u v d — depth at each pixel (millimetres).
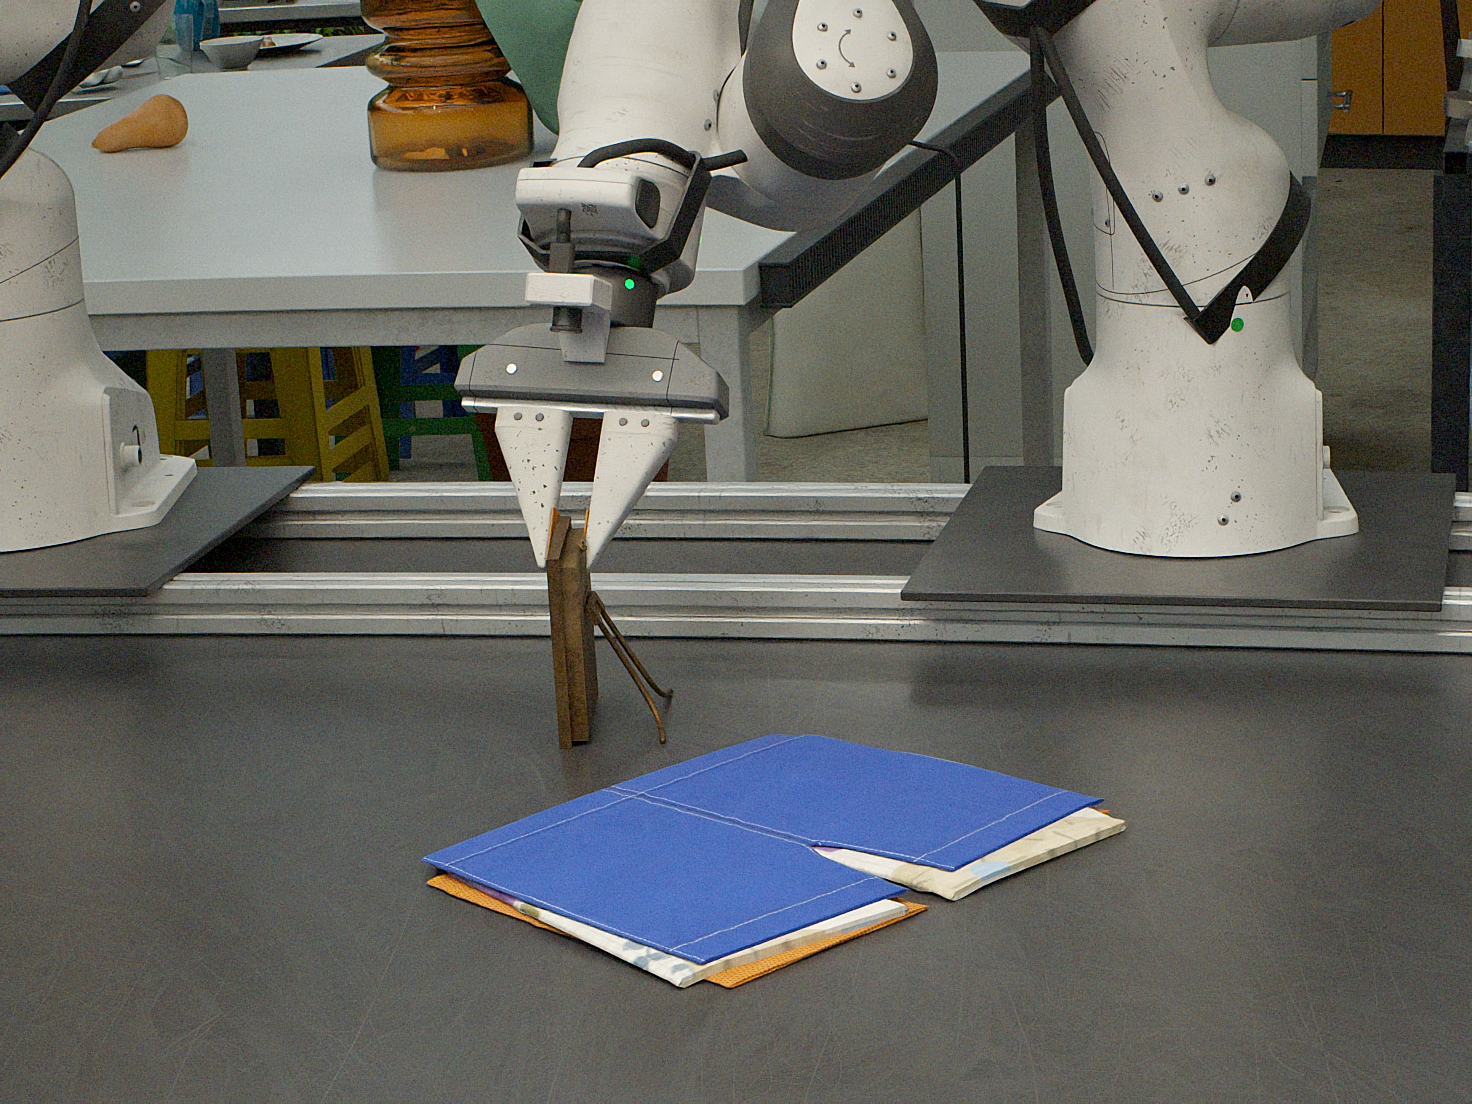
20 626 1965
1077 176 5296
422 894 1536
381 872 1565
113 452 2030
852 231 3338
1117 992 1402
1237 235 1830
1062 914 1486
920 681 1810
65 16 1902
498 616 1914
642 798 1621
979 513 1994
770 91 1695
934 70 1723
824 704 1778
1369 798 1615
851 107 1691
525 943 1475
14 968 1470
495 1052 1365
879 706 1772
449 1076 1344
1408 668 1807
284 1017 1406
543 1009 1405
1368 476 2054
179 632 1950
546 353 1757
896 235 6131
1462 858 1536
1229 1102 1297
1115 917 1480
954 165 3671
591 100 1752
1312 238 6008
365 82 4573
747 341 3121
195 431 5233
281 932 1498
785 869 1524
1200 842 1565
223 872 1573
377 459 5468
